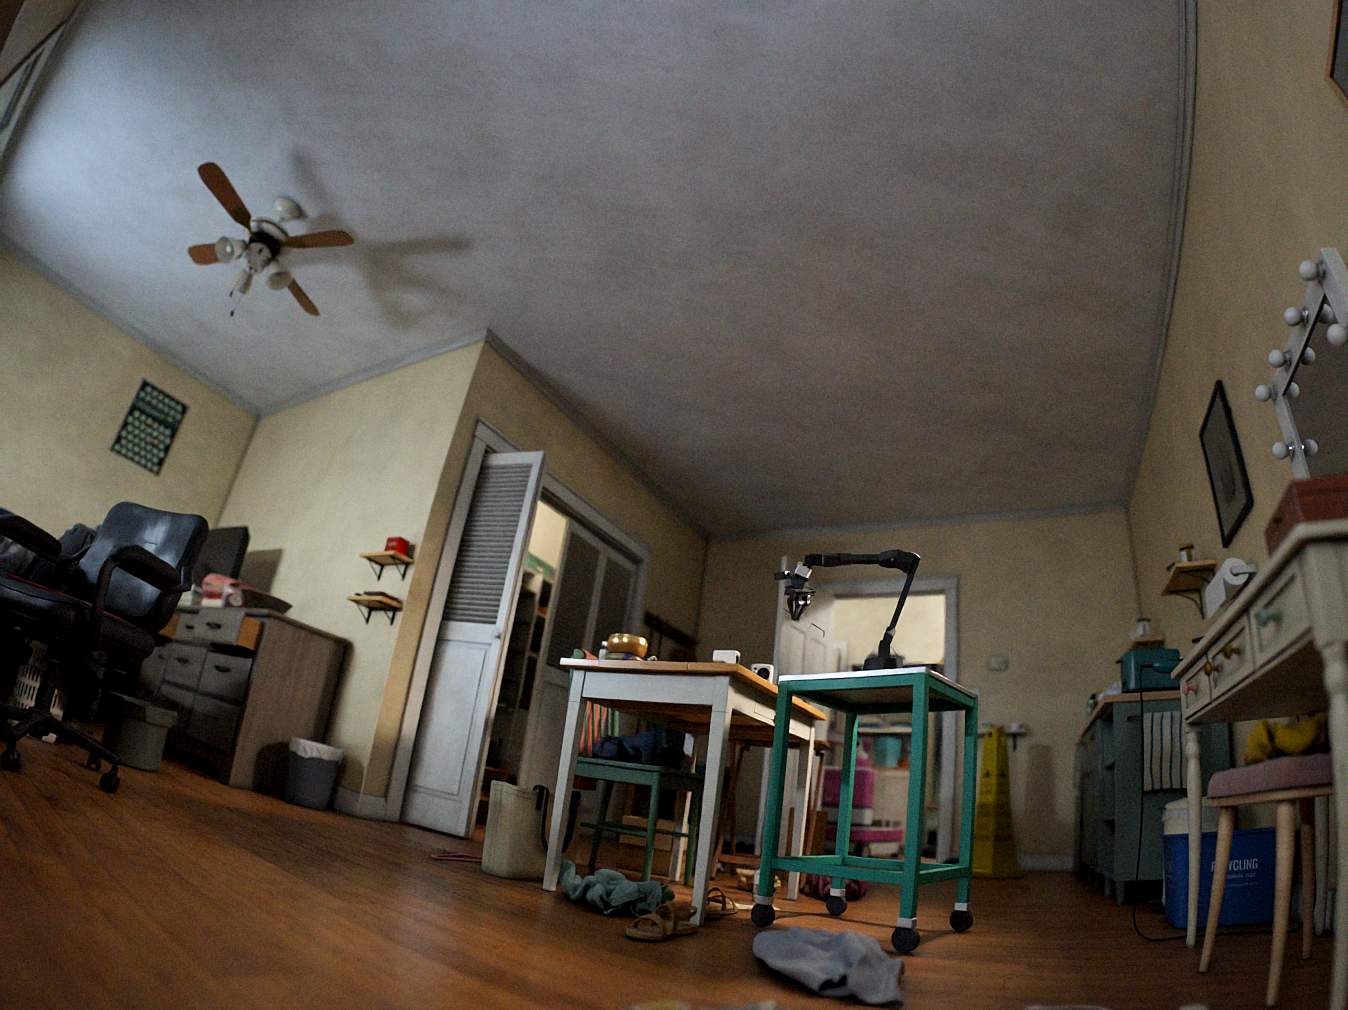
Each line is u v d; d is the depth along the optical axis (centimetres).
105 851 90.6
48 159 239.8
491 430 368.1
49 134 224.8
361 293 345.0
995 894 262.7
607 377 400.0
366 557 316.7
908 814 158.1
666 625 527.6
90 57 190.1
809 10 185.2
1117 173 216.7
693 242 292.3
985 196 242.8
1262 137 133.5
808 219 271.0
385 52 208.5
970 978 116.6
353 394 420.0
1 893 51.7
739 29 195.2
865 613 691.5
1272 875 139.6
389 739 287.6
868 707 224.6
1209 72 154.4
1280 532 88.4
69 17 164.7
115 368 377.5
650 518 523.4
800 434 432.4
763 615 554.5
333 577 343.5
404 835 244.9
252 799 226.6
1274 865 140.5
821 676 192.2
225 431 459.9
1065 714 415.7
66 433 344.4
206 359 420.2
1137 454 388.4
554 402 424.3
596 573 456.9
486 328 365.5
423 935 108.3
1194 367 247.7
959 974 120.4
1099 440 385.2
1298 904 130.5
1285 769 85.8
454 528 337.6
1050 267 269.5
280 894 108.0
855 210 262.4
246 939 77.4
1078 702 414.7
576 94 225.6
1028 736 421.6
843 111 219.8
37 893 58.2
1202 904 148.0
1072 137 208.1
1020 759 417.5
